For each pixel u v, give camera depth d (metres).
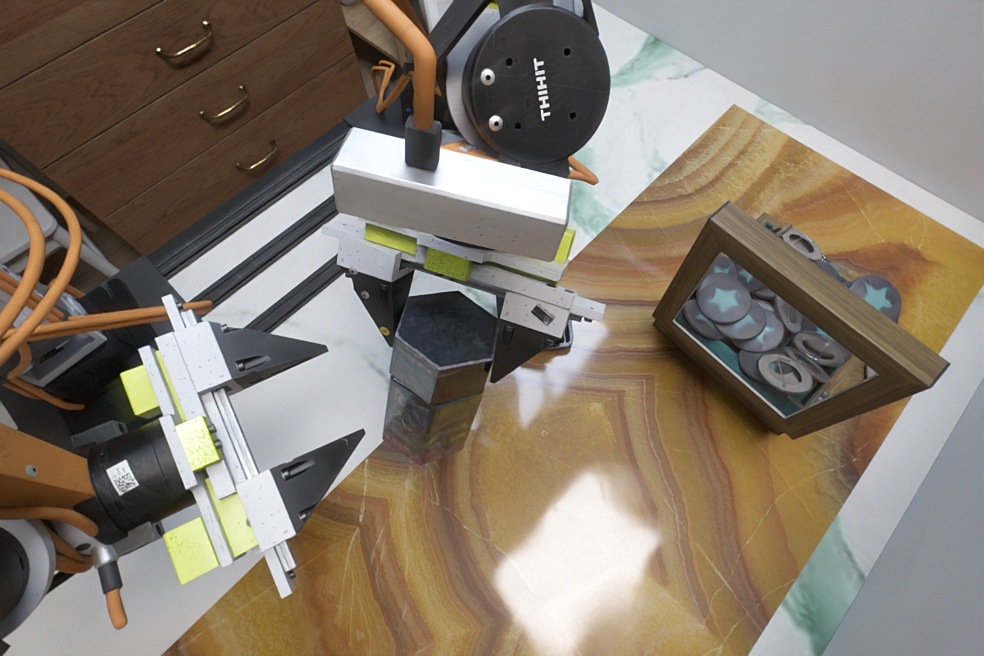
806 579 0.547
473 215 0.191
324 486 0.323
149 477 0.285
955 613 0.416
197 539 0.285
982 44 0.609
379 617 0.535
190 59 1.247
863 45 0.695
